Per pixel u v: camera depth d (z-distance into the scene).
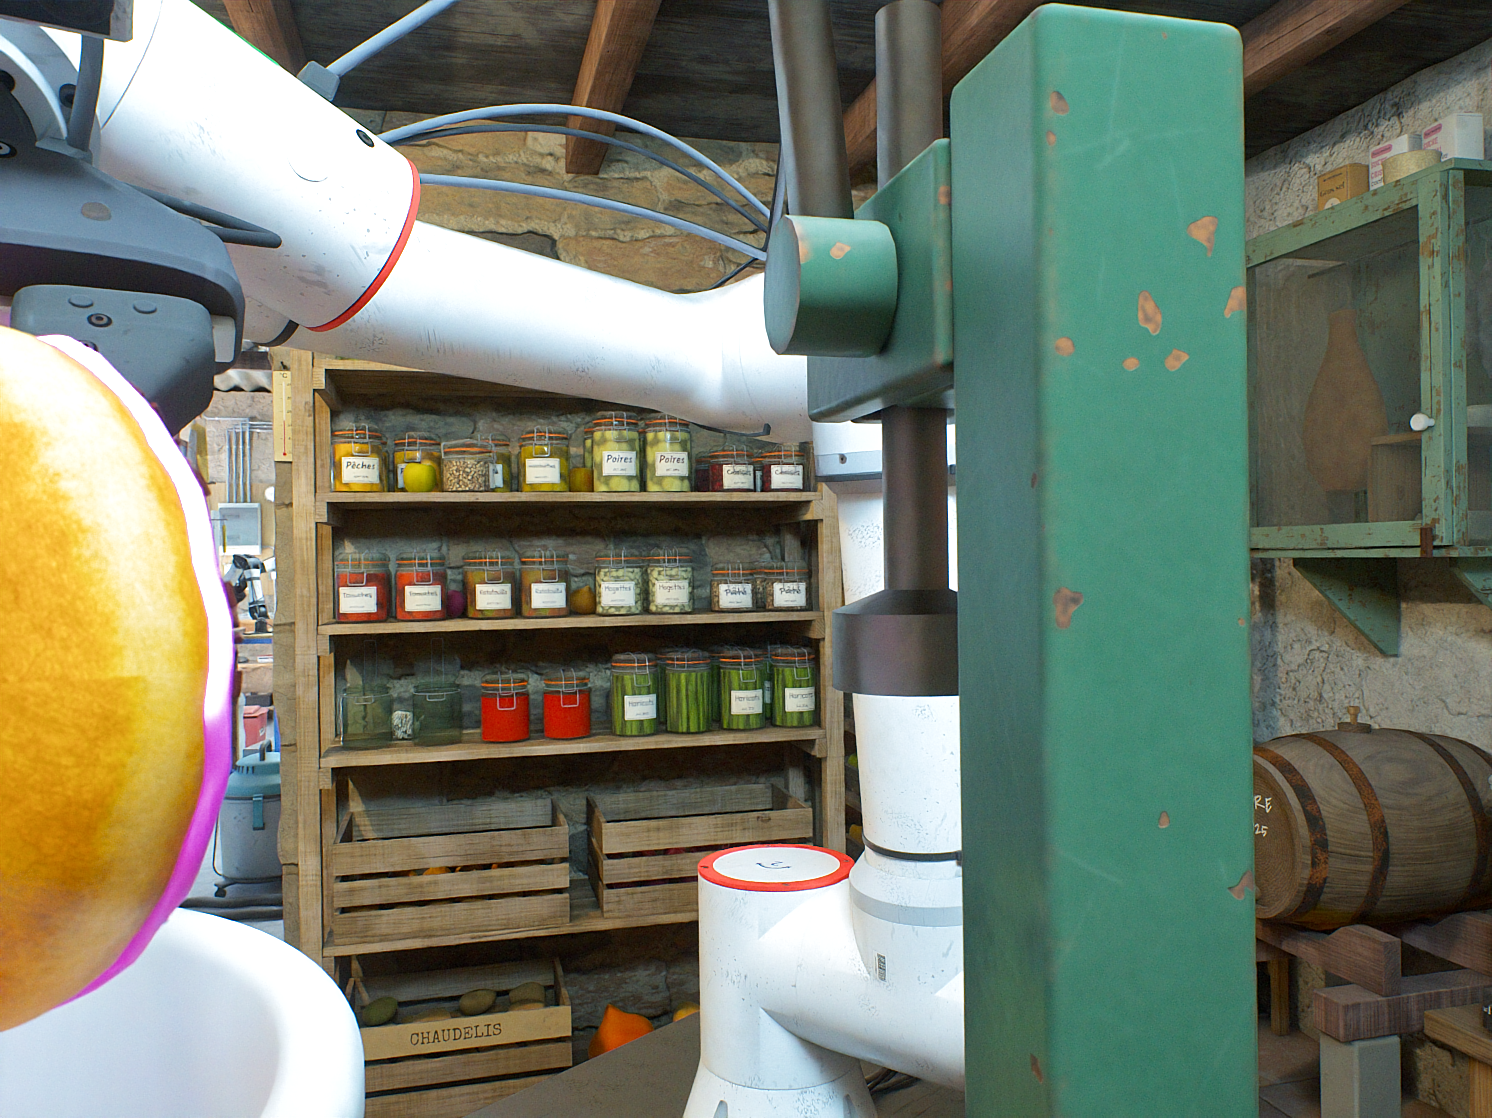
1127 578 0.201
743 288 0.724
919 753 0.682
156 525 0.146
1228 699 0.207
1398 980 2.003
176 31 0.360
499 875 2.282
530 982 2.529
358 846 2.213
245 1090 0.247
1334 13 1.969
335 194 0.402
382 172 0.418
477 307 0.578
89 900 0.141
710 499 2.386
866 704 0.701
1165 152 0.204
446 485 2.297
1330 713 2.715
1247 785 0.208
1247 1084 0.208
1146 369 0.203
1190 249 0.205
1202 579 0.205
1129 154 0.202
